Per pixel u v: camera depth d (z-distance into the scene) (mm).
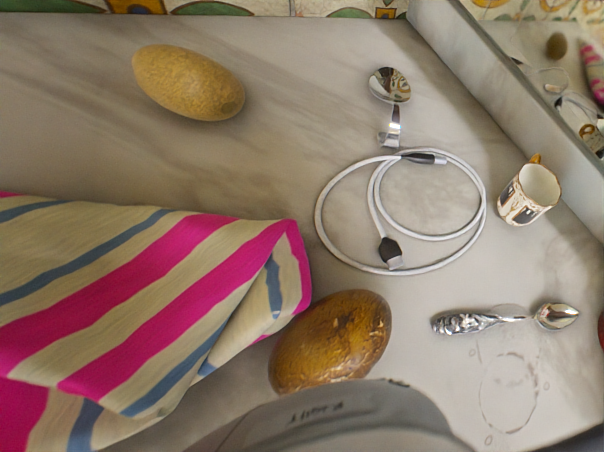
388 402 80
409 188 266
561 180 357
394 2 363
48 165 159
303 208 213
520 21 313
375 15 360
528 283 281
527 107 340
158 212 159
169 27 228
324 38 302
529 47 320
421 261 238
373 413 73
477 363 221
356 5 333
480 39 338
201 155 197
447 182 291
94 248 141
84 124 174
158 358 125
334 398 77
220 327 144
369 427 51
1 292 120
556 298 289
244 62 245
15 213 133
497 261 275
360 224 228
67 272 133
